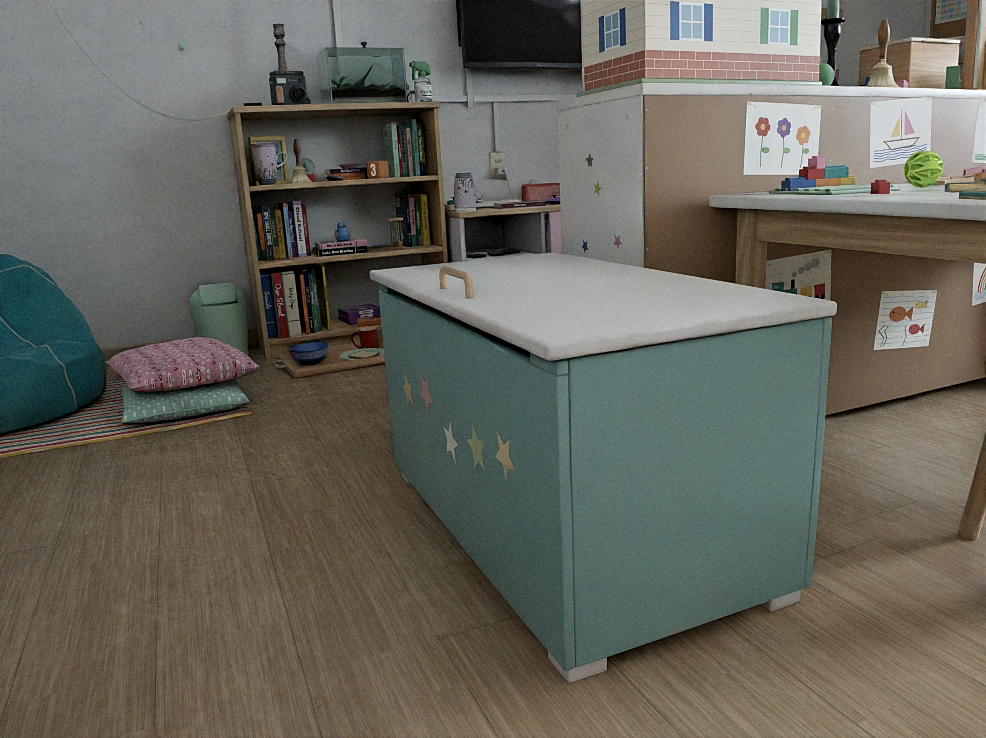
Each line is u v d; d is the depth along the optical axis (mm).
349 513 1482
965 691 889
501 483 1039
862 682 920
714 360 913
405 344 1403
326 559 1305
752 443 971
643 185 1459
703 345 901
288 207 2925
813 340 973
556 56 3174
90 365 2276
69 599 1205
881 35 1688
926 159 1448
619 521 911
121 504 1572
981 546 1219
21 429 2094
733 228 1564
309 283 2839
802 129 1579
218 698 956
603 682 954
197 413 2096
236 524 1456
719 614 1021
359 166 3041
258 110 2567
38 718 925
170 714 928
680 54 1449
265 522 1459
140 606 1178
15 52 2504
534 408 896
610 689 940
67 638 1097
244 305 2818
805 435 1008
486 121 3244
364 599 1174
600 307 1002
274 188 2665
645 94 1410
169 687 980
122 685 987
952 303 1906
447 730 884
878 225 1199
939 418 1824
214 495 1598
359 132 3010
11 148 2566
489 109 3236
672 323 880
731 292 1066
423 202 2983
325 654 1040
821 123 1596
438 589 1193
